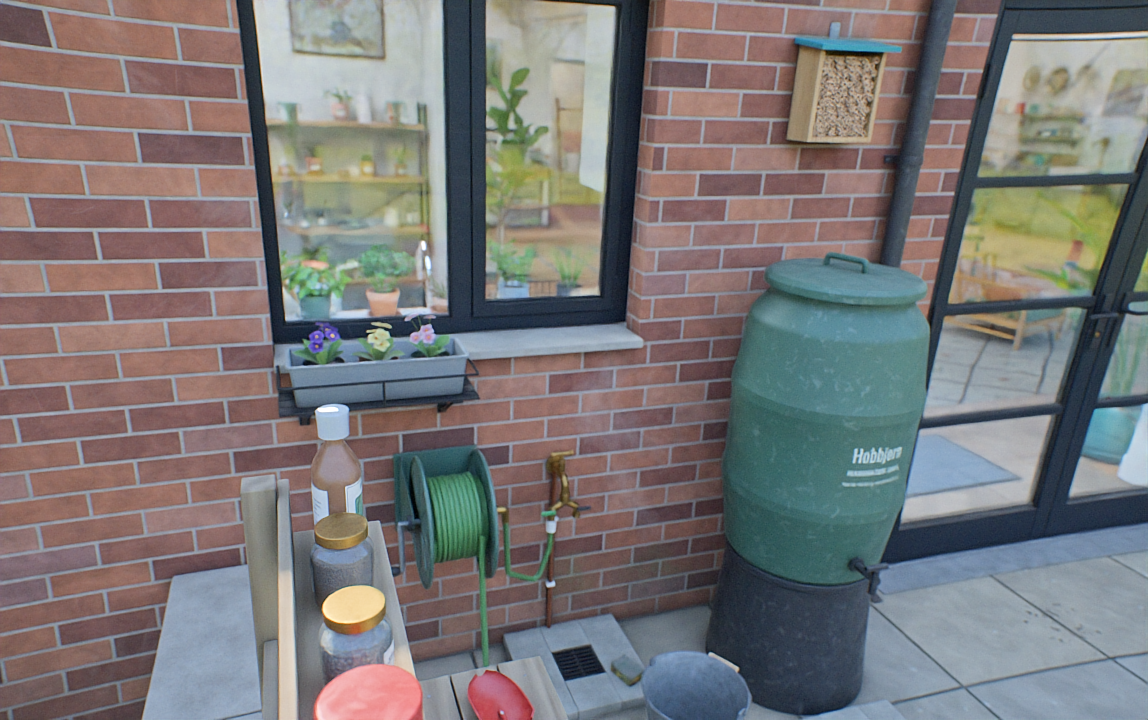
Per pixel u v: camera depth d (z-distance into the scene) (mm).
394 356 2120
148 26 1803
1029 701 2610
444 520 2091
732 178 2406
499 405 2405
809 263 2320
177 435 2121
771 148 2415
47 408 1999
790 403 2162
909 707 2541
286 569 976
